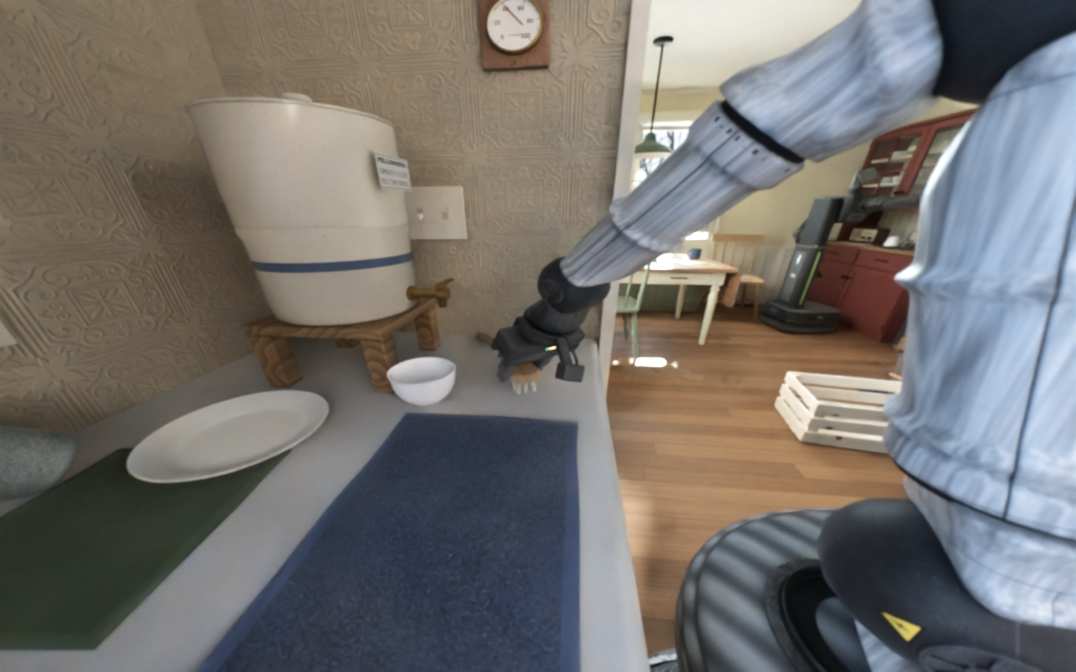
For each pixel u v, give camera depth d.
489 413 0.459
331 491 0.333
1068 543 0.151
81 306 0.426
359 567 0.259
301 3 0.520
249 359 0.630
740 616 0.286
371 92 0.563
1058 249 0.128
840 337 2.817
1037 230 0.130
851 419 1.706
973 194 0.142
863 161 3.122
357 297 0.463
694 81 2.843
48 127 0.392
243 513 0.310
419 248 0.675
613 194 0.582
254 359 0.630
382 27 0.522
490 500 0.318
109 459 0.376
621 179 0.569
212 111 0.352
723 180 0.212
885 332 2.664
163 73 0.498
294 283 0.436
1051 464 0.145
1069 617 0.160
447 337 0.733
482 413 0.460
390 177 0.449
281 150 0.367
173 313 0.525
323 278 0.437
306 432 0.400
